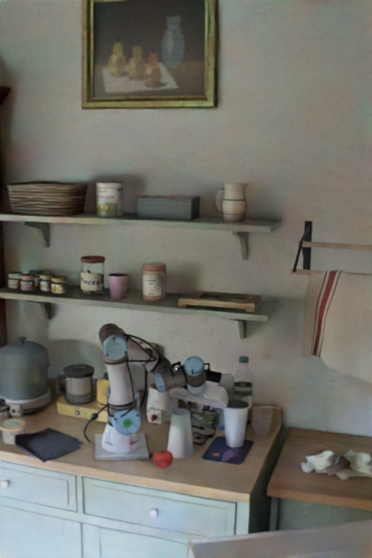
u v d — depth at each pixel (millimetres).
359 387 2409
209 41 2330
